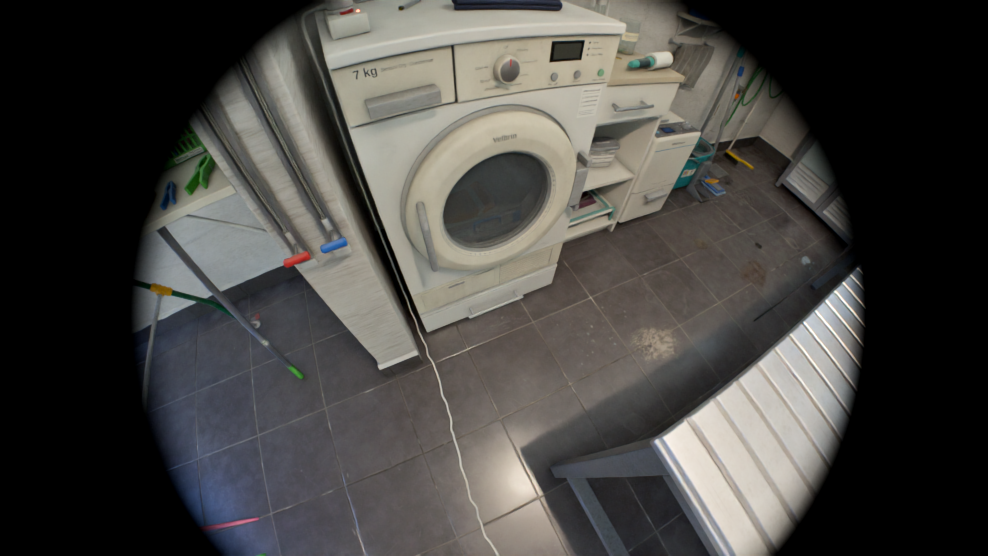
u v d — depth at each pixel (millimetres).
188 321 1235
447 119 559
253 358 1159
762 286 1402
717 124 1800
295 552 820
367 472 967
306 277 592
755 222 1658
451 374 1154
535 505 931
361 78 427
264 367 1142
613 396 1118
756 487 276
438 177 612
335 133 944
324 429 1033
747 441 303
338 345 1202
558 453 1015
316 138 458
